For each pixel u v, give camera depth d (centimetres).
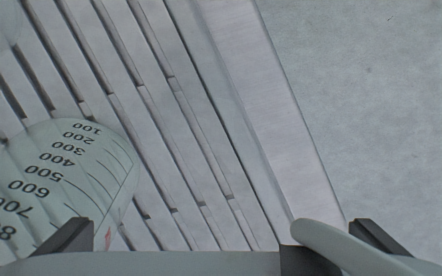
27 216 18.3
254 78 29.8
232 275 8.4
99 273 8.5
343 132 127.7
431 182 131.9
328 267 8.5
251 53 29.3
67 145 25.0
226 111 27.4
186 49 28.2
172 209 32.9
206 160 30.6
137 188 31.3
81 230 14.3
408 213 135.4
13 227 17.4
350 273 7.3
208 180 31.0
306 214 33.0
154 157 30.5
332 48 120.1
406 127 126.7
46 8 27.5
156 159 30.6
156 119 30.9
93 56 29.6
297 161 31.7
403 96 123.8
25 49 28.4
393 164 130.4
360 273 7.0
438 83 122.4
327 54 120.7
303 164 31.7
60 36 28.1
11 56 28.5
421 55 120.1
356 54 120.5
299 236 9.6
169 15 27.5
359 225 15.1
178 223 32.6
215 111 29.4
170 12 25.9
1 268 8.9
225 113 27.5
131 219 32.1
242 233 32.3
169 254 9.5
